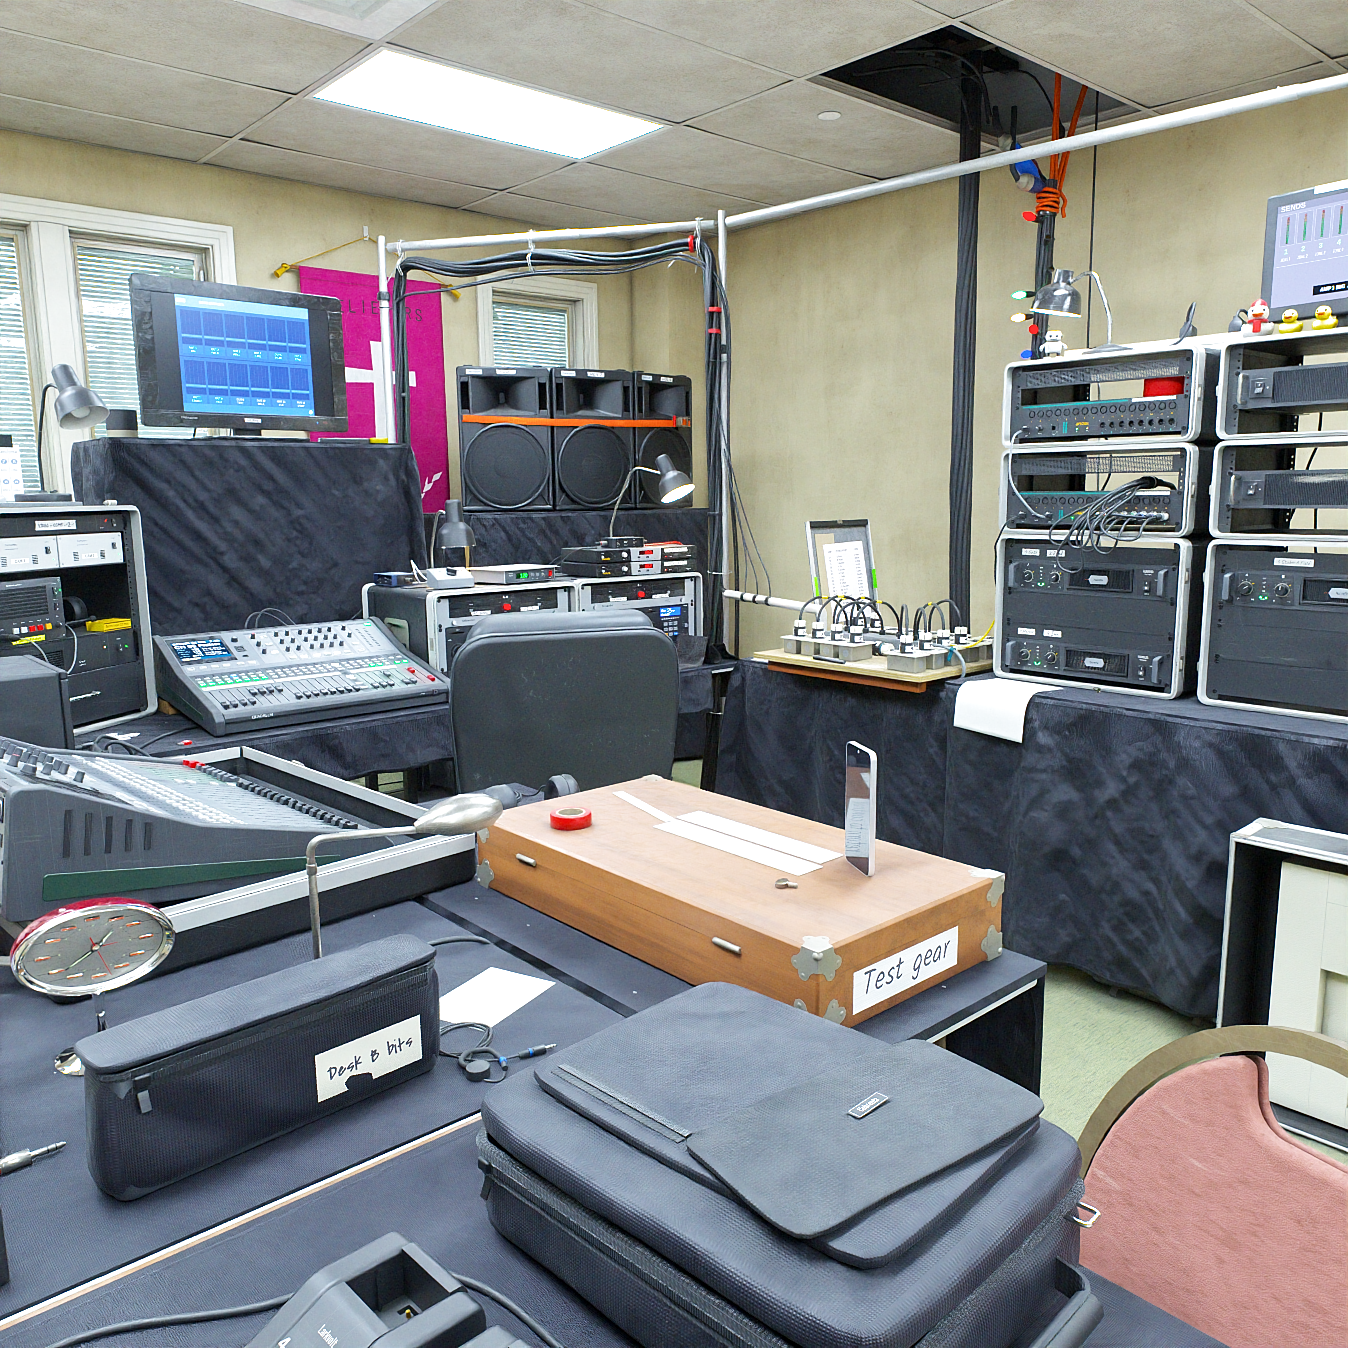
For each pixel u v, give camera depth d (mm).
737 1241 715
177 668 2992
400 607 3436
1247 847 2384
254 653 3171
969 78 4198
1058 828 2900
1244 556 2656
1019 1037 1465
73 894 1367
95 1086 937
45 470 4408
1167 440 2742
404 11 3151
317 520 3663
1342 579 2497
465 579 3399
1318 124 3792
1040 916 2945
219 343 3523
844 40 3389
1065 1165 801
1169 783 2668
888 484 5328
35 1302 840
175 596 3415
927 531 5192
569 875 1531
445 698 3194
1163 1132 920
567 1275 821
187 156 4476
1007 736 2958
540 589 3621
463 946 1487
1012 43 3431
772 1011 995
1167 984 2716
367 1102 1109
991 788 3067
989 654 3411
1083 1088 2499
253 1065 1009
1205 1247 876
